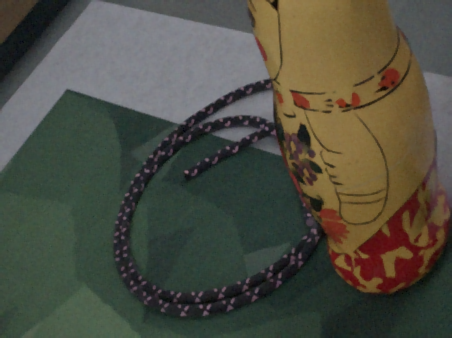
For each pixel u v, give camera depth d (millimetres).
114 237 738
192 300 678
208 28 853
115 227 744
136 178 767
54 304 729
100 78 868
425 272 614
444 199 622
